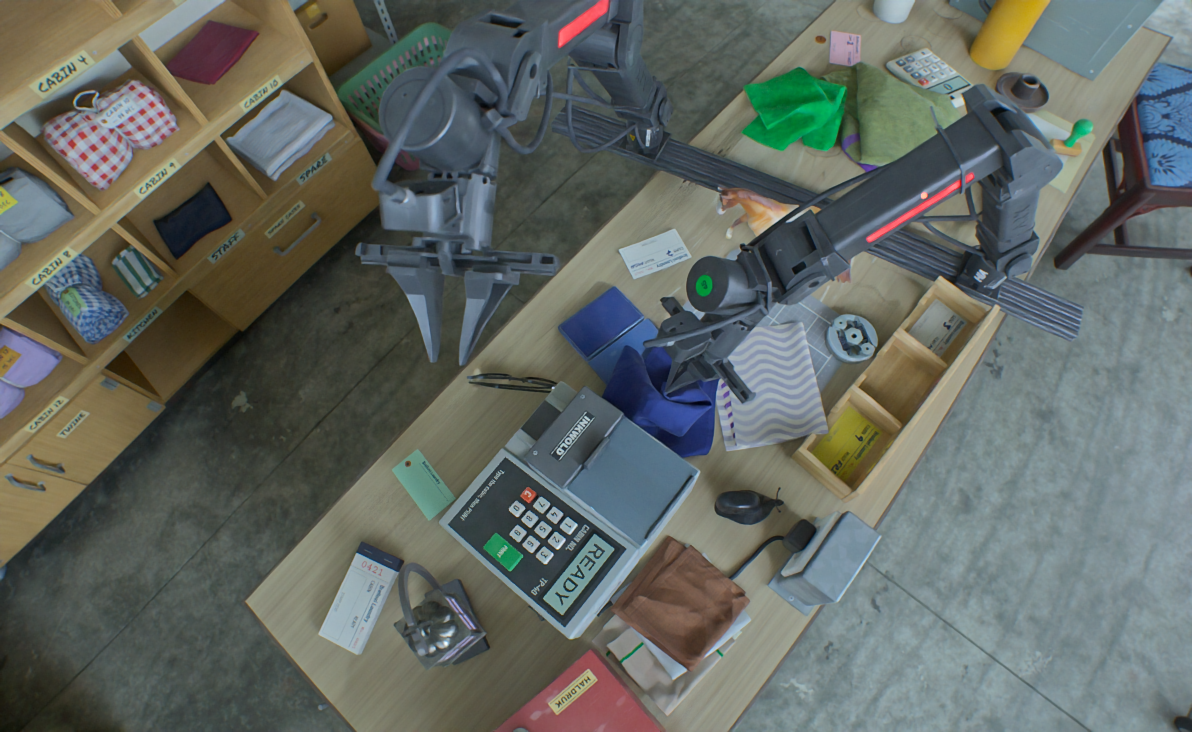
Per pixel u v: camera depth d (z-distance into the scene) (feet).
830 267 2.132
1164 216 6.577
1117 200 5.467
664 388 2.728
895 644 5.073
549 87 2.105
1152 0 3.090
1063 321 2.865
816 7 8.262
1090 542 5.256
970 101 1.794
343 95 6.972
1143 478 5.442
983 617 5.091
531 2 1.744
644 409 2.677
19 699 5.317
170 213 5.737
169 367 6.231
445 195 1.398
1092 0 3.270
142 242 5.061
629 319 3.051
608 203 7.076
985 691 4.855
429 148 1.399
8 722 5.244
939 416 2.794
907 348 2.867
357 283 6.884
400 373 6.409
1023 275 3.055
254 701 5.210
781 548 2.620
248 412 6.350
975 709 4.807
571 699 2.196
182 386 6.399
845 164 3.399
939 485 5.584
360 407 6.289
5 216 4.137
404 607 2.022
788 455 2.777
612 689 2.202
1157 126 5.294
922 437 2.762
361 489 2.843
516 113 1.605
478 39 1.537
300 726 5.111
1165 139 5.218
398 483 2.845
